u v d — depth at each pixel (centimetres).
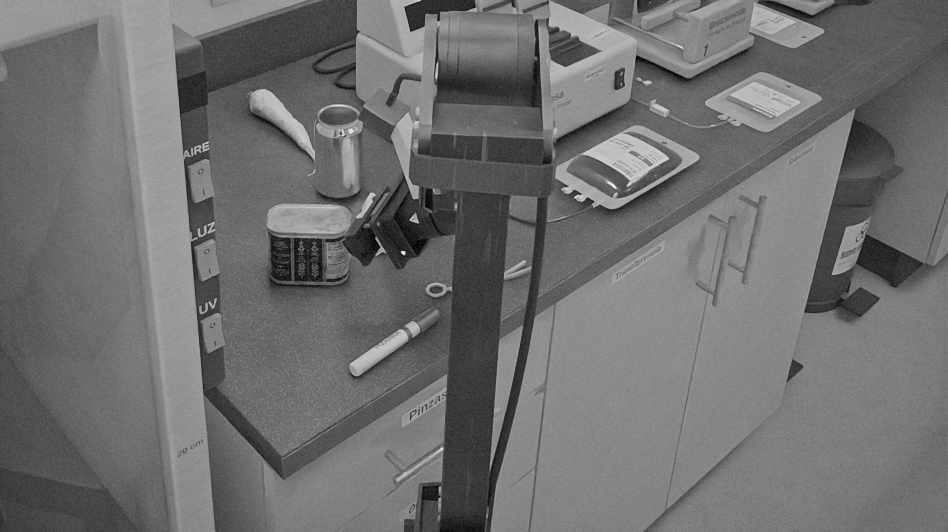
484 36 70.1
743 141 164.8
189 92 81.5
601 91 164.4
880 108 262.0
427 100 66.2
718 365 188.3
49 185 100.1
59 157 95.6
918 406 237.2
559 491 162.0
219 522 127.7
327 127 142.6
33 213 106.6
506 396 139.9
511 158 64.4
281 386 116.5
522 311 129.9
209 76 171.8
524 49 69.7
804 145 178.3
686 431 189.4
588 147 161.8
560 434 155.0
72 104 89.1
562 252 138.9
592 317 148.4
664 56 183.1
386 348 120.2
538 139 63.8
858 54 192.6
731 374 194.4
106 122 84.5
